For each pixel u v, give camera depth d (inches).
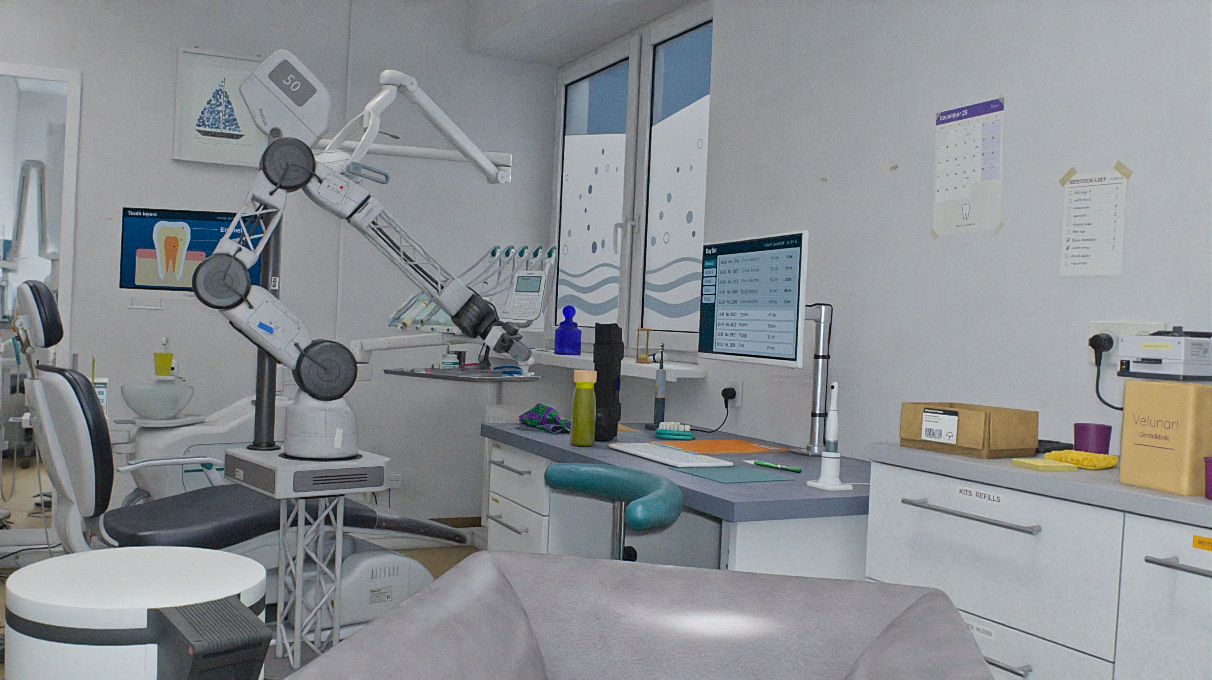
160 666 50.54
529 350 108.77
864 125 106.18
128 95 166.66
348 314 184.18
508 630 51.81
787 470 93.84
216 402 174.60
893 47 102.53
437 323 141.77
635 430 123.72
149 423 137.78
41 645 50.16
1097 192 80.64
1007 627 66.58
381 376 187.24
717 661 52.61
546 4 161.01
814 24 114.16
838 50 110.29
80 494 113.43
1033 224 86.35
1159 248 75.68
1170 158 75.03
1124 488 59.81
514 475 117.30
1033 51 86.76
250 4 174.69
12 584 52.56
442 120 149.96
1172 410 58.70
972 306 92.24
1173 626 56.01
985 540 68.52
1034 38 86.69
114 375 167.26
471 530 192.29
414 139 188.44
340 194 103.15
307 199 180.25
